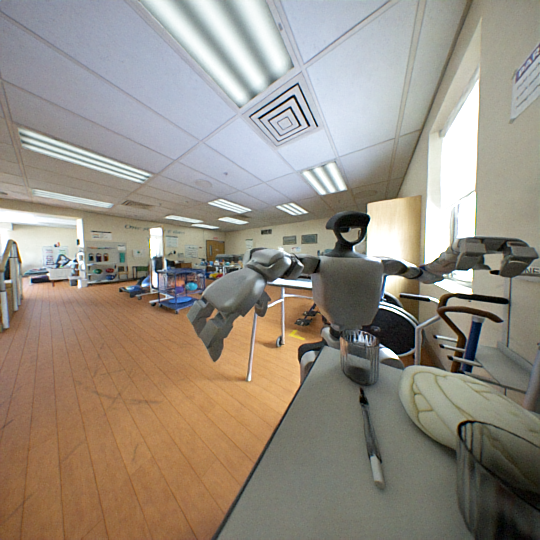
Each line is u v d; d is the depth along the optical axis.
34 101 1.287
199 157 2.041
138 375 1.099
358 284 0.453
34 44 0.941
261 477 0.164
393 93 1.244
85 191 3.089
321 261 0.485
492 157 0.639
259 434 0.733
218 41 0.932
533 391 0.341
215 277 3.121
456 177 1.187
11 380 1.063
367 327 1.310
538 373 0.336
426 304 1.428
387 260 0.499
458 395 0.188
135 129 1.580
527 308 0.484
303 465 0.173
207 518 0.500
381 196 3.474
